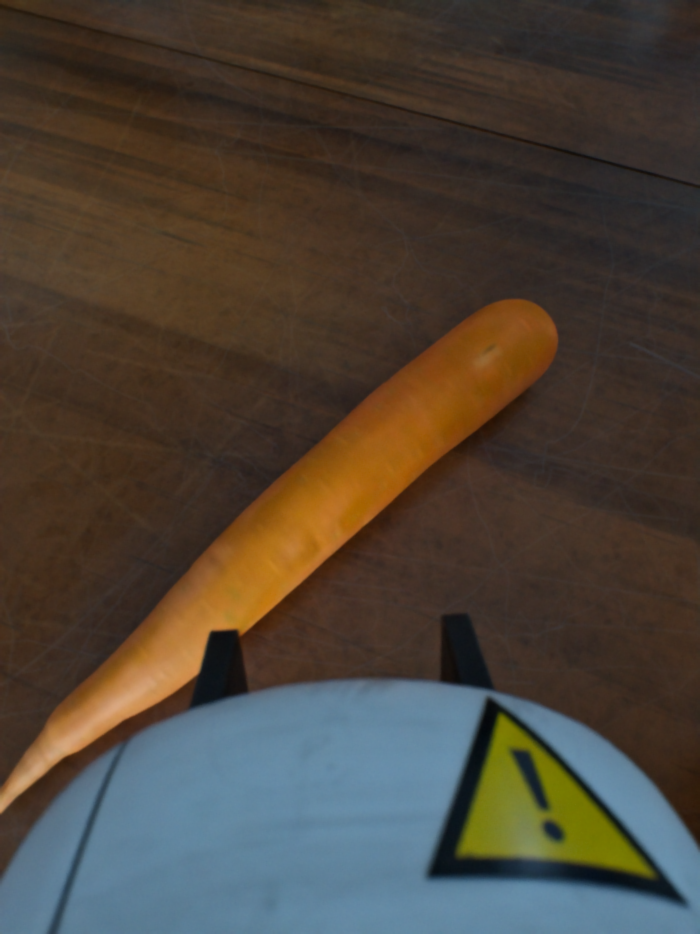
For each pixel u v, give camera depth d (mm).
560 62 237
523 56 238
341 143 219
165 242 201
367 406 150
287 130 222
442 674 94
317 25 247
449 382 149
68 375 180
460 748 52
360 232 202
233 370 181
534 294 192
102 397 177
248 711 58
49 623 152
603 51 239
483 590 155
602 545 159
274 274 195
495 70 235
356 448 143
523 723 57
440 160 216
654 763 139
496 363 153
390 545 159
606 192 209
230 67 236
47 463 169
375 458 143
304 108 227
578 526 161
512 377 156
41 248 200
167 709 144
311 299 191
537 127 222
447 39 243
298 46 241
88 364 182
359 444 143
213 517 163
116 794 53
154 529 161
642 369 181
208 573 135
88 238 202
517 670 147
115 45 242
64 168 215
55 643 150
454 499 164
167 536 161
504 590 155
